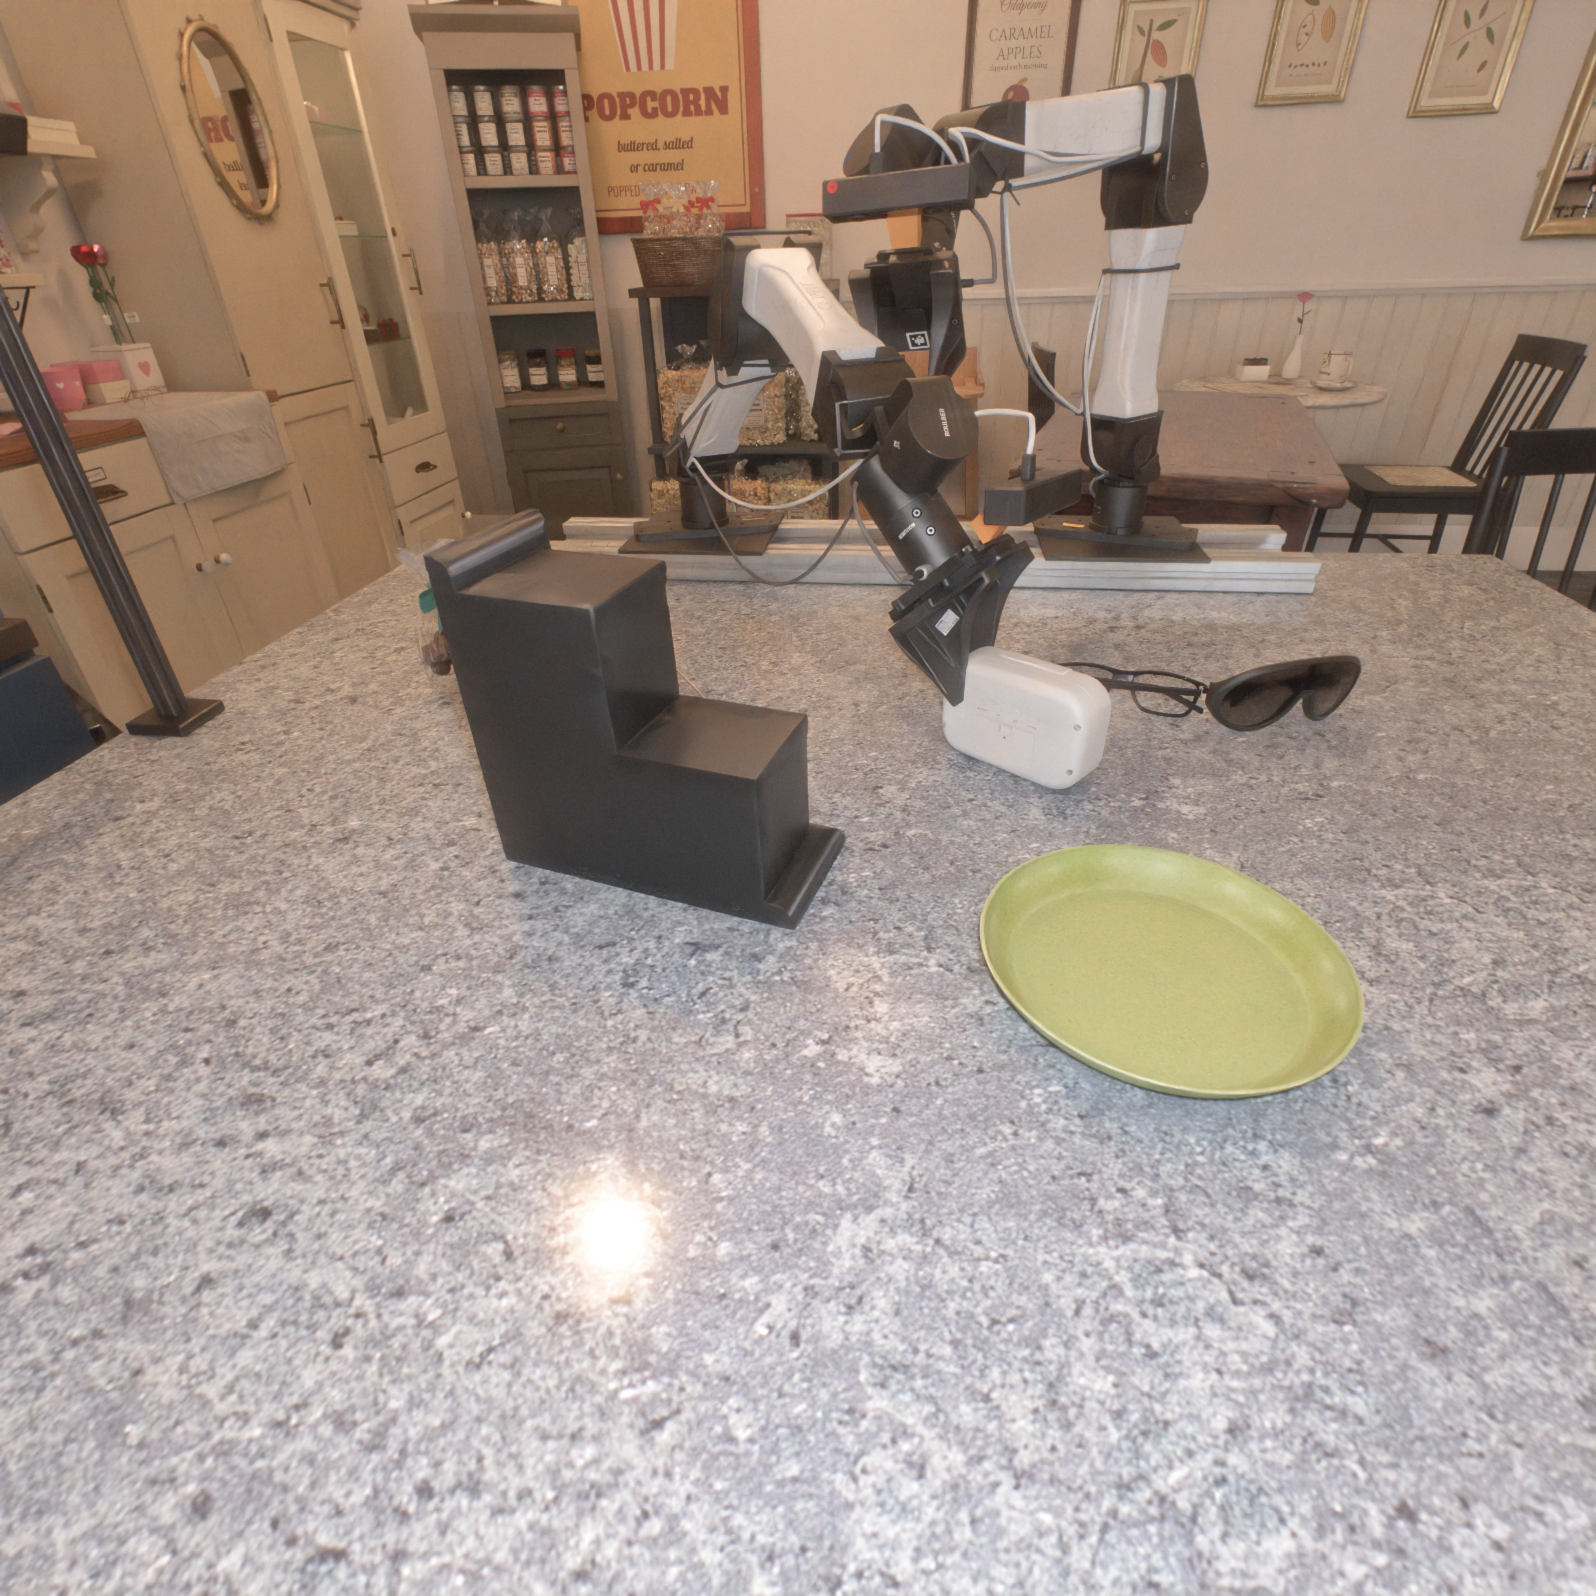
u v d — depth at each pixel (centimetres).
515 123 290.1
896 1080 46.4
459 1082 47.1
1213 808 67.5
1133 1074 42.6
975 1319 36.0
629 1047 48.9
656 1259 38.5
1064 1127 43.7
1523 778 69.9
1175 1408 33.1
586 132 316.5
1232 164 295.7
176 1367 35.3
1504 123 280.3
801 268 78.7
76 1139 44.7
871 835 65.7
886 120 70.7
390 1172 42.6
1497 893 58.0
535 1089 46.6
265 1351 35.7
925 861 62.8
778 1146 43.2
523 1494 31.4
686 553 113.9
